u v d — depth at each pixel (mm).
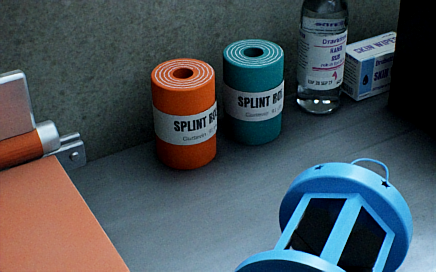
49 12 769
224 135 883
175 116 786
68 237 567
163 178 814
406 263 693
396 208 605
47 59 796
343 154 843
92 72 834
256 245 719
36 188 621
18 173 639
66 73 817
